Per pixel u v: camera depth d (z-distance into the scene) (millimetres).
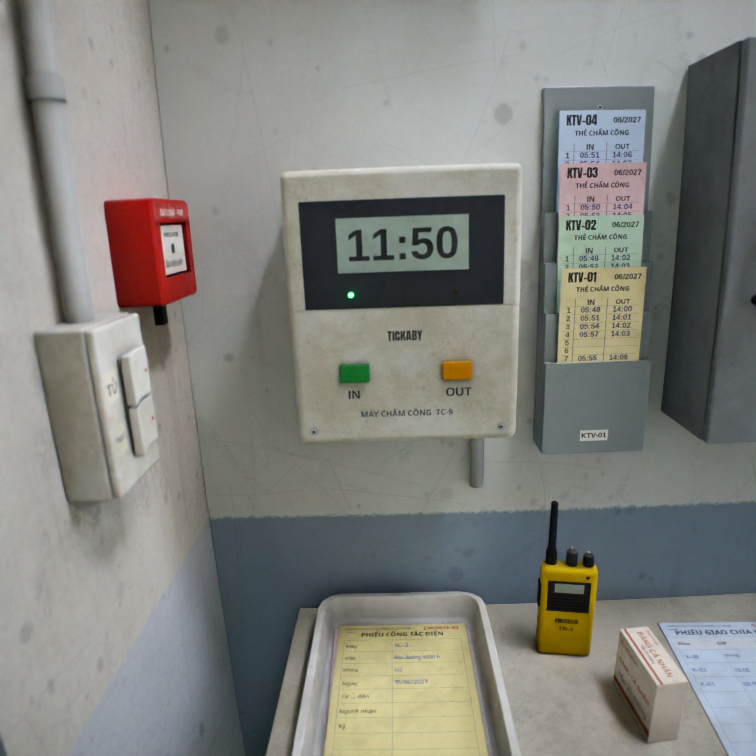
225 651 728
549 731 524
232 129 567
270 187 582
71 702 379
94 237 437
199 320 622
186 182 582
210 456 665
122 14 483
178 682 569
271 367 634
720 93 489
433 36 540
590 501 671
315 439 526
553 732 523
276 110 562
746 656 595
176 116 565
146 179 534
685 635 634
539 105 555
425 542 690
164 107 563
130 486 400
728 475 659
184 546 605
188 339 628
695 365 558
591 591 589
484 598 710
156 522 536
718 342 515
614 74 545
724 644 615
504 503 674
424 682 583
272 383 639
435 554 694
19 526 336
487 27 537
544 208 576
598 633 649
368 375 504
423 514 680
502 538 686
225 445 661
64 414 370
